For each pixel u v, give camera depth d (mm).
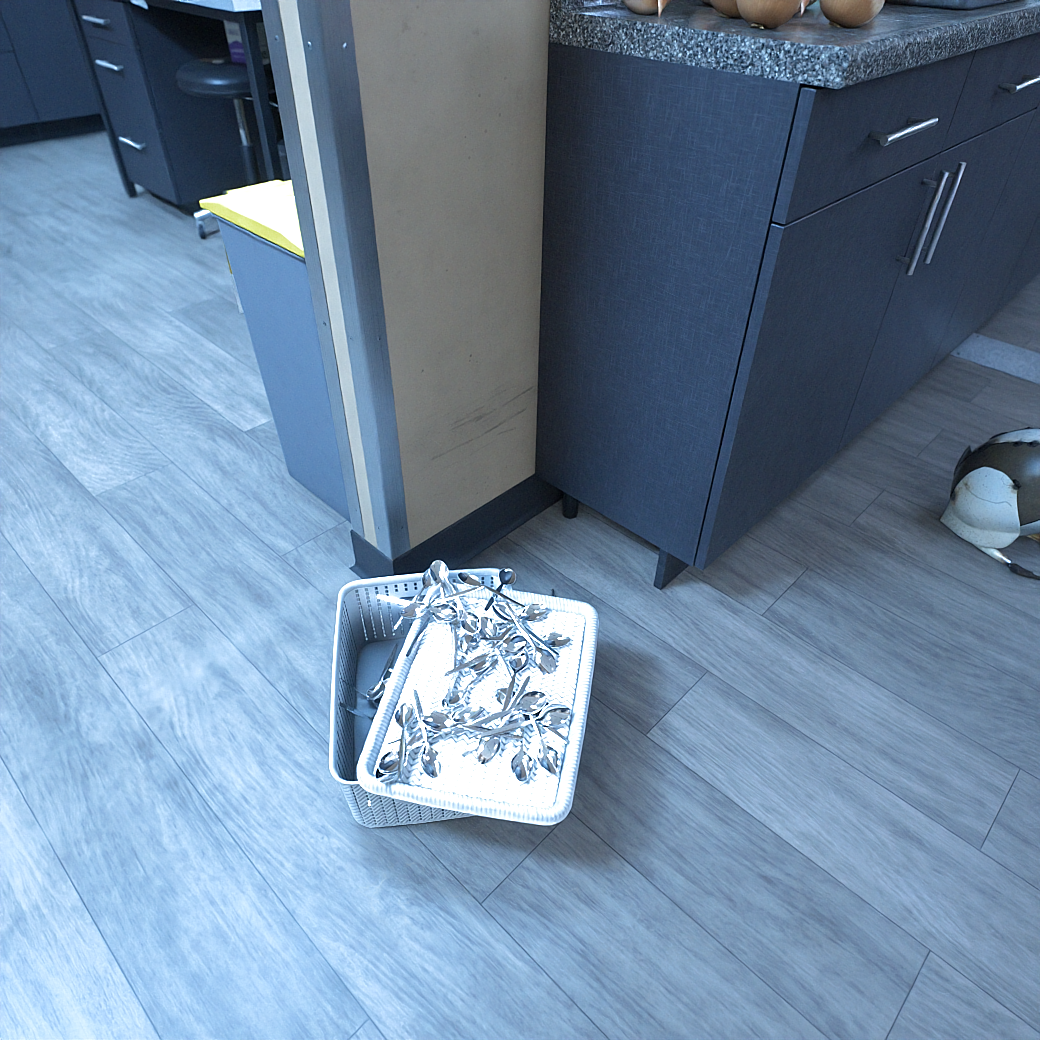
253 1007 885
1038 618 1394
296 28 848
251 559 1475
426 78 940
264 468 1707
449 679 1078
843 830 1068
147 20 2549
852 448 1816
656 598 1414
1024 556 1526
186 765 1127
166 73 2662
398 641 1318
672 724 1199
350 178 925
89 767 1121
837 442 1586
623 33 969
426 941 944
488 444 1382
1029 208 1897
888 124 1028
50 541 1504
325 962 923
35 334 2191
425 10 897
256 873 1005
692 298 1080
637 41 961
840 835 1062
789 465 1413
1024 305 2488
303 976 911
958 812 1092
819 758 1157
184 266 2605
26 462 1707
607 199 1104
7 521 1548
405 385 1158
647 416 1247
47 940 936
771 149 905
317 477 1568
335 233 980
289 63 886
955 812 1092
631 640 1333
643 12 996
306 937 945
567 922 965
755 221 961
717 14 993
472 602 1196
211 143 2880
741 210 967
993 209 1643
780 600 1417
